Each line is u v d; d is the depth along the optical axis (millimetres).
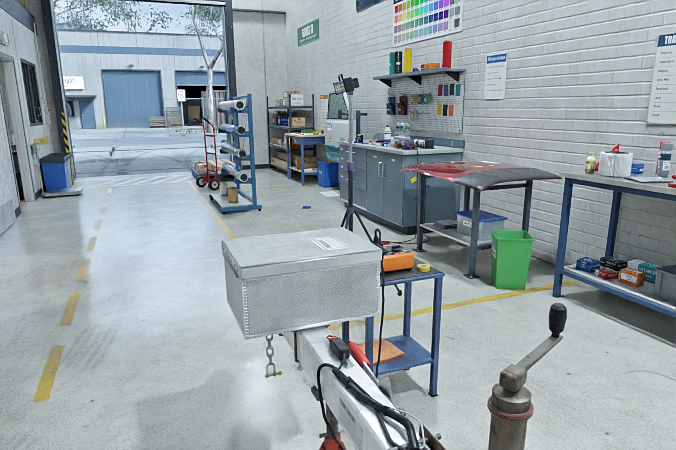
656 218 3260
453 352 2675
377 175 5481
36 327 3008
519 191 4450
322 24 8510
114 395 2285
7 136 6130
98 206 6827
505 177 3587
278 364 2563
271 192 7861
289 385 2367
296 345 1636
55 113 9213
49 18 8681
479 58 4771
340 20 7777
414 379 2412
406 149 5002
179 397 2270
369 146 5573
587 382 2365
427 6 5488
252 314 1496
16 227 5624
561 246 3338
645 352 2647
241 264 1460
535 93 4148
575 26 3699
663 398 2223
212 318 3133
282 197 7409
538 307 3267
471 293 3526
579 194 3832
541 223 4238
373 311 1668
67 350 2717
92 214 6302
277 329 1541
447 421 2083
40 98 8562
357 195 6100
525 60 4213
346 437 1987
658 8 3095
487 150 4804
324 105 8807
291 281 1522
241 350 2715
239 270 1443
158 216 6152
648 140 3256
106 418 2113
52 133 9269
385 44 6494
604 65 3505
